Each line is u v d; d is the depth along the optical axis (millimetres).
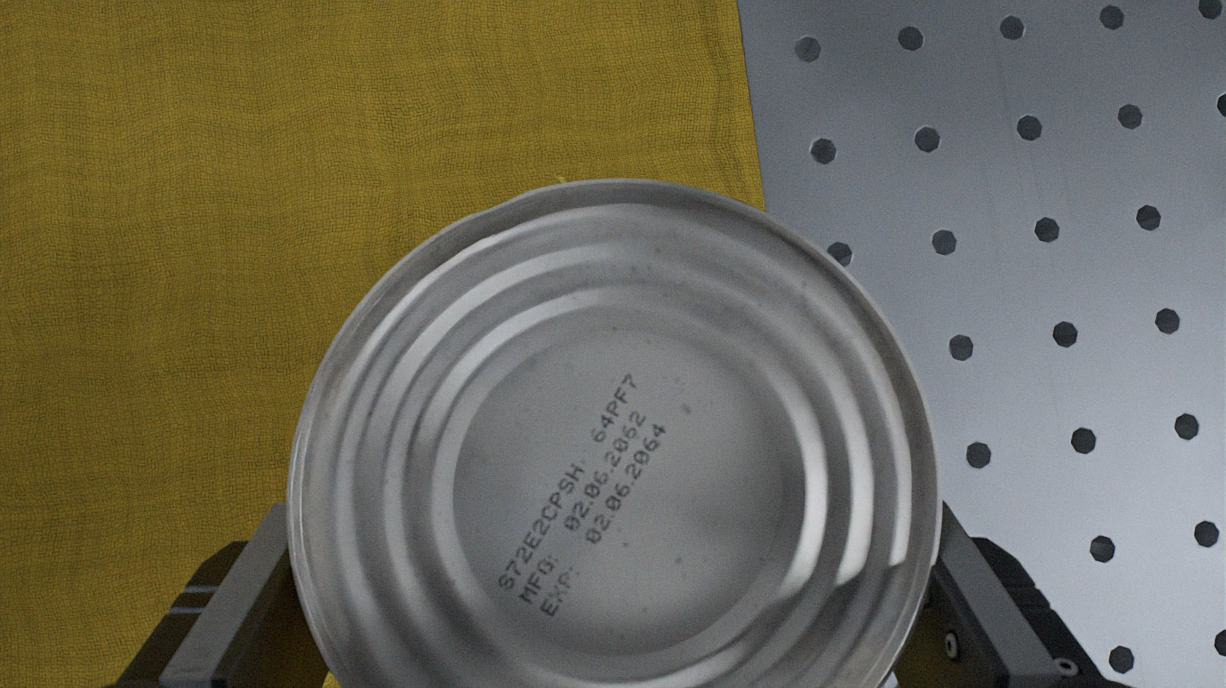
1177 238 223
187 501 203
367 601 107
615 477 111
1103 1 228
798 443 112
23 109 209
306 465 109
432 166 213
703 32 220
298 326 207
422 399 110
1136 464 217
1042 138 224
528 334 111
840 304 114
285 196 211
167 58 212
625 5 220
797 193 219
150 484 203
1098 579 214
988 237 220
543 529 110
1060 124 224
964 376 217
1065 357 219
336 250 210
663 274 113
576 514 110
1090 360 219
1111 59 227
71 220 208
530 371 111
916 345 217
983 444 218
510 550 109
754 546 111
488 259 112
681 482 111
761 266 114
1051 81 225
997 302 219
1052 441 217
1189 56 228
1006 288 220
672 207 114
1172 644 214
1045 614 106
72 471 202
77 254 207
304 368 206
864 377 113
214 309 207
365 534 108
